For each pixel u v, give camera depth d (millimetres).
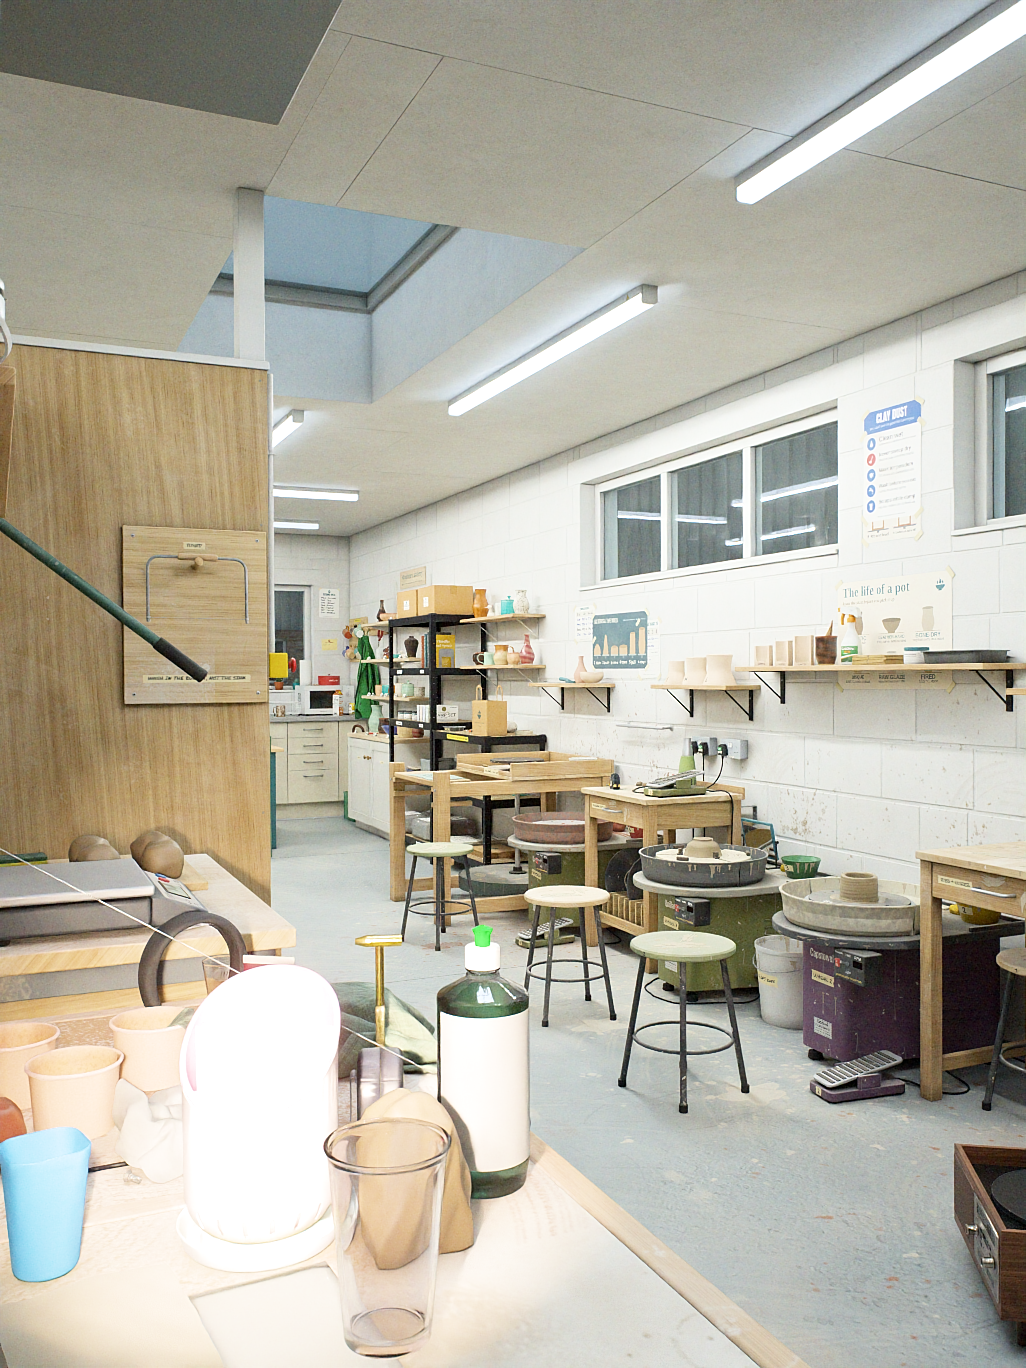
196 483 3022
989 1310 2272
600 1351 797
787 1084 3526
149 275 3742
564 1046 3897
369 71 2483
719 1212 2691
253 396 3081
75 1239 903
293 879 7114
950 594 4025
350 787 9517
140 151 2857
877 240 3469
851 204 3201
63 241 3446
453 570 8371
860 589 4443
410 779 6135
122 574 2943
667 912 4516
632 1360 786
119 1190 1050
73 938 1707
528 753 6786
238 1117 899
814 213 3262
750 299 4010
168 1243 952
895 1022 3605
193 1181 920
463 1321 834
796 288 3898
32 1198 878
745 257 3605
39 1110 1159
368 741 9046
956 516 4021
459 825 7893
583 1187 1048
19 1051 1240
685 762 5229
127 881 1762
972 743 3943
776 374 4909
